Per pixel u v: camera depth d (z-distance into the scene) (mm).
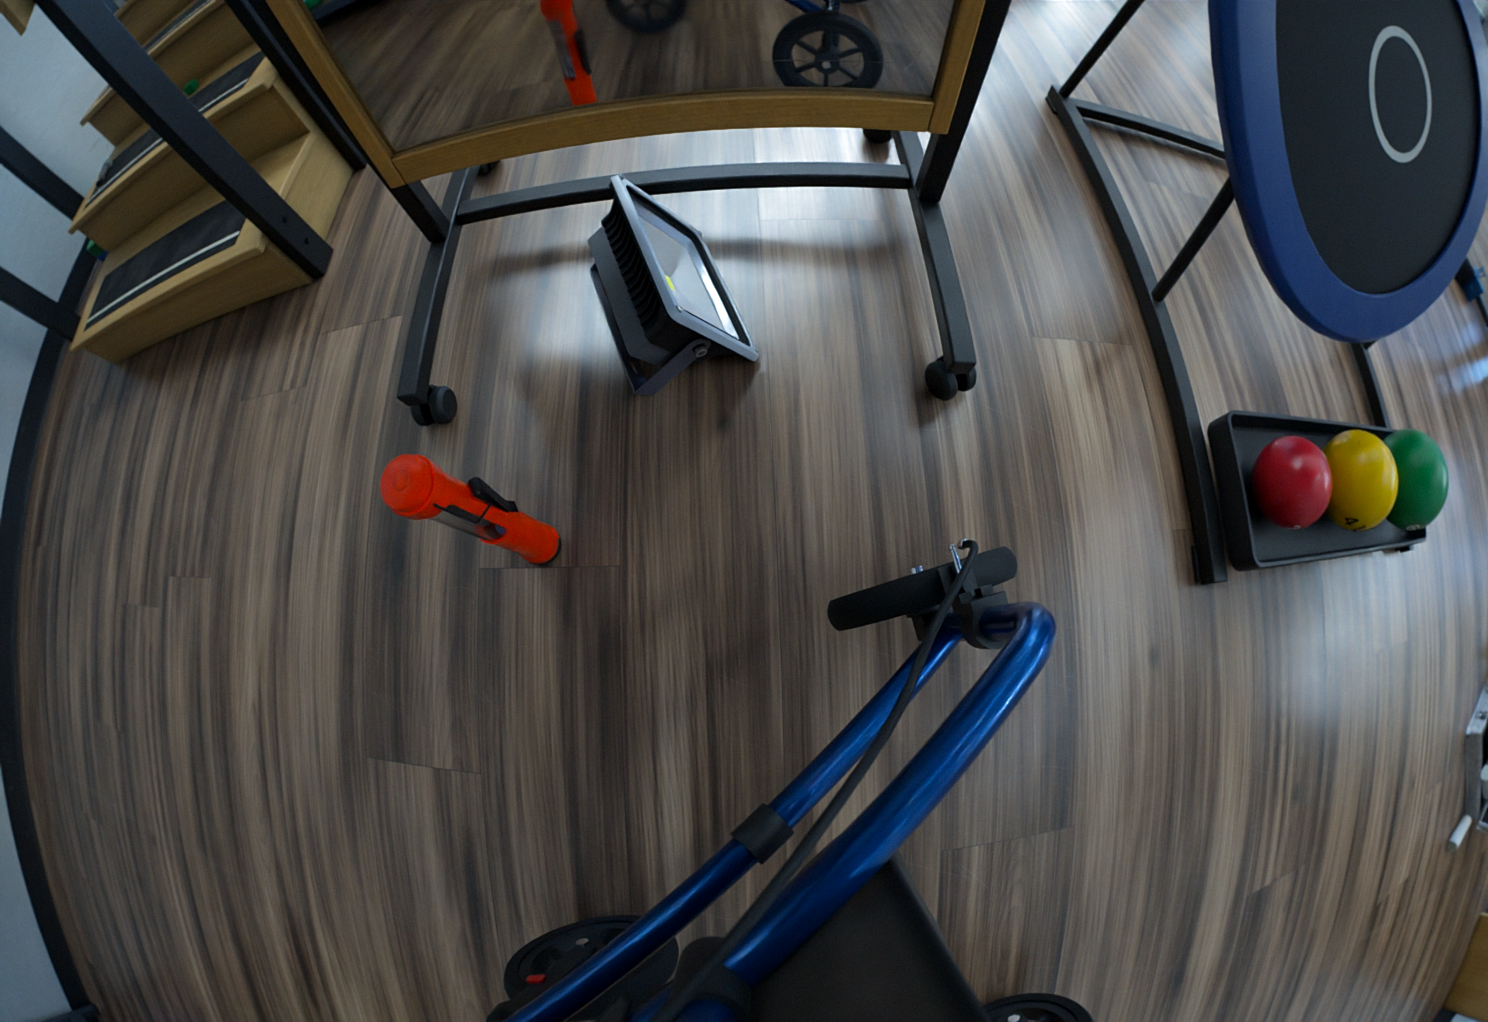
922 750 248
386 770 593
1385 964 356
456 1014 518
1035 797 554
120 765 596
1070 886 525
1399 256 379
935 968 148
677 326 555
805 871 221
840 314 684
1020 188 722
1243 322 665
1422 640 522
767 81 418
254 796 587
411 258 746
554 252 727
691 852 564
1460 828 372
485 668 615
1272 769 525
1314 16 205
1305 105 298
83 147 668
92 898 522
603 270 604
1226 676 562
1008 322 674
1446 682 491
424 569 643
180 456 709
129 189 566
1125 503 618
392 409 691
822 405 660
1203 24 892
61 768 592
